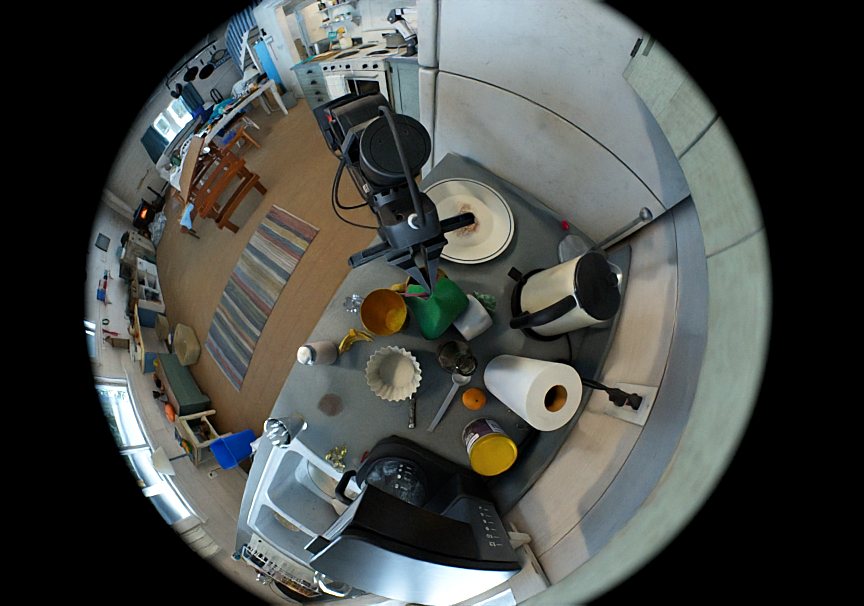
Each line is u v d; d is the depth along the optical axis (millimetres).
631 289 383
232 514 507
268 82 1205
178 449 553
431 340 479
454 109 430
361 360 470
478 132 470
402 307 447
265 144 1811
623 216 392
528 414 239
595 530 104
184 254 1529
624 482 137
